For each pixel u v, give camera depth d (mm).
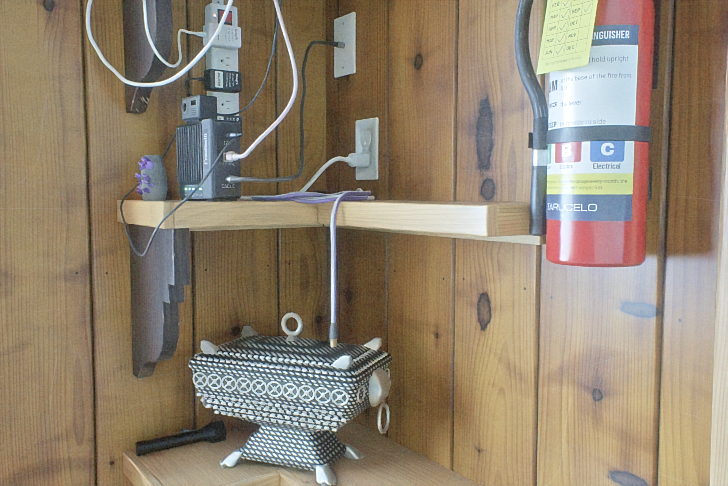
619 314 844
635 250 731
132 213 1087
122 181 1167
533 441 970
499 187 1002
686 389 777
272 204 1061
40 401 1116
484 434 1050
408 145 1174
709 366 754
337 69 1337
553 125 756
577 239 734
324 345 1111
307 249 1386
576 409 904
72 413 1146
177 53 1208
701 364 761
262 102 1308
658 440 814
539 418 957
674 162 776
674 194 778
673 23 776
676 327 783
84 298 1145
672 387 791
